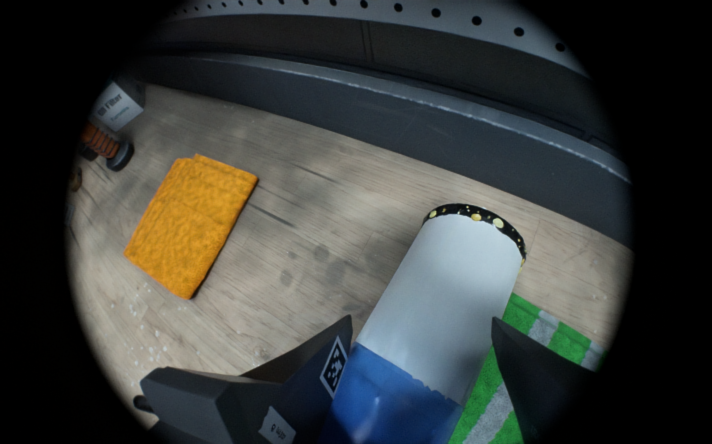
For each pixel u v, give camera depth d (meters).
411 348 0.098
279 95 0.319
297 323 0.260
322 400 0.090
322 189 0.310
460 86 0.202
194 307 0.289
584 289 0.216
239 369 0.254
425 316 0.104
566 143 0.177
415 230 0.270
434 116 0.223
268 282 0.282
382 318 0.114
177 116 0.428
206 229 0.304
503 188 0.260
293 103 0.321
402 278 0.124
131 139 0.441
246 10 0.199
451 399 0.091
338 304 0.259
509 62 0.161
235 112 0.394
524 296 0.226
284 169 0.332
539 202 0.246
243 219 0.318
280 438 0.066
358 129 0.302
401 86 0.226
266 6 0.187
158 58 0.374
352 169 0.312
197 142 0.389
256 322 0.268
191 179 0.340
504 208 0.259
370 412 0.088
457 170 0.276
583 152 0.172
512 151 0.209
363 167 0.310
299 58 0.266
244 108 0.393
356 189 0.301
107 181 0.414
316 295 0.266
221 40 0.294
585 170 0.179
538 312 0.216
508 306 0.223
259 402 0.060
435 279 0.112
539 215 0.249
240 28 0.260
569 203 0.222
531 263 0.235
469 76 0.189
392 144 0.295
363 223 0.284
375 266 0.265
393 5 0.144
